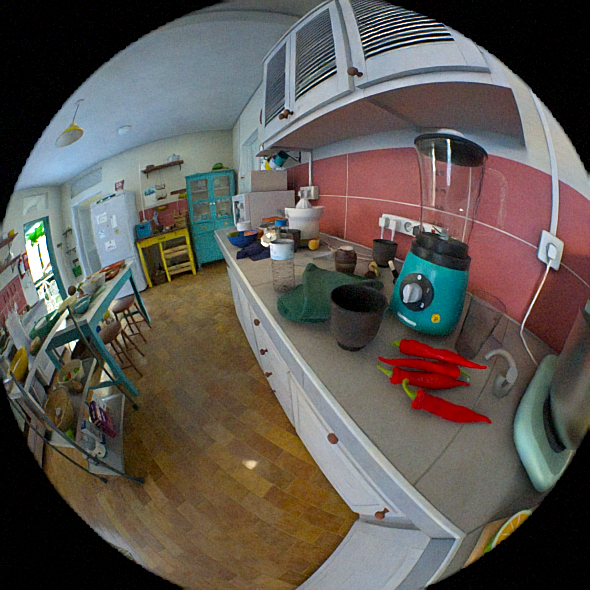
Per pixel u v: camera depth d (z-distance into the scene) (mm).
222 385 1259
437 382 221
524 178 184
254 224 1152
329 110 390
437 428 174
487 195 325
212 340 1676
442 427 173
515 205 253
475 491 75
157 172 2263
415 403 198
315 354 308
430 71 106
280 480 716
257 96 1329
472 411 164
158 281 2771
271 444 908
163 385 1178
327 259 701
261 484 686
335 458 477
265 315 419
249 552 296
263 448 882
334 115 452
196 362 1429
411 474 131
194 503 500
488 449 117
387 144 561
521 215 246
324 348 320
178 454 747
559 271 166
